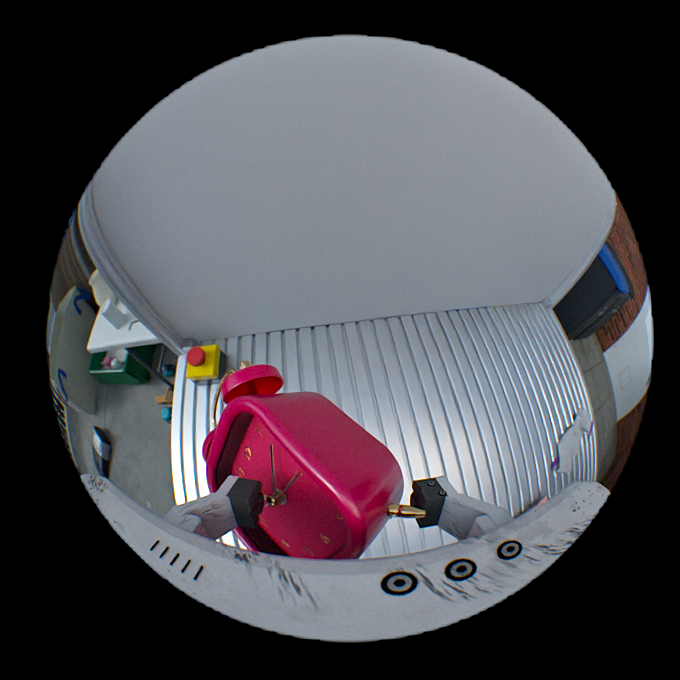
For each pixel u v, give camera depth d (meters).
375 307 0.492
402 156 0.216
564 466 0.330
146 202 0.176
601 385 1.325
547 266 0.441
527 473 0.351
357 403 0.441
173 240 0.244
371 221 0.300
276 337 0.493
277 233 0.289
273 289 0.385
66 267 0.542
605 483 0.563
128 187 0.138
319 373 0.469
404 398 0.438
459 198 0.275
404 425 0.411
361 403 0.430
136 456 0.914
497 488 0.340
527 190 0.251
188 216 0.224
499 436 0.398
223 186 0.207
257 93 0.116
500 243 0.364
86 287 0.926
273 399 0.094
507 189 0.255
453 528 0.064
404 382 0.468
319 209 0.270
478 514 0.056
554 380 0.467
